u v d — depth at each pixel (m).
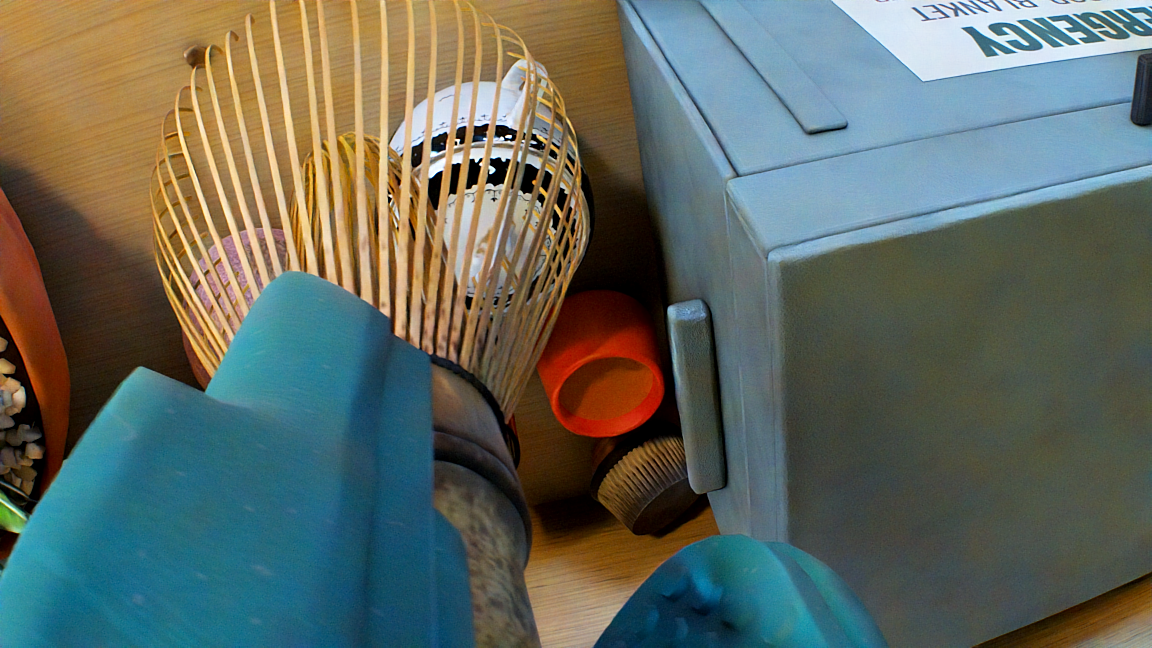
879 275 0.246
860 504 0.309
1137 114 0.261
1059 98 0.283
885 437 0.289
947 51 0.317
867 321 0.256
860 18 0.348
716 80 0.320
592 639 0.516
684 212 0.359
